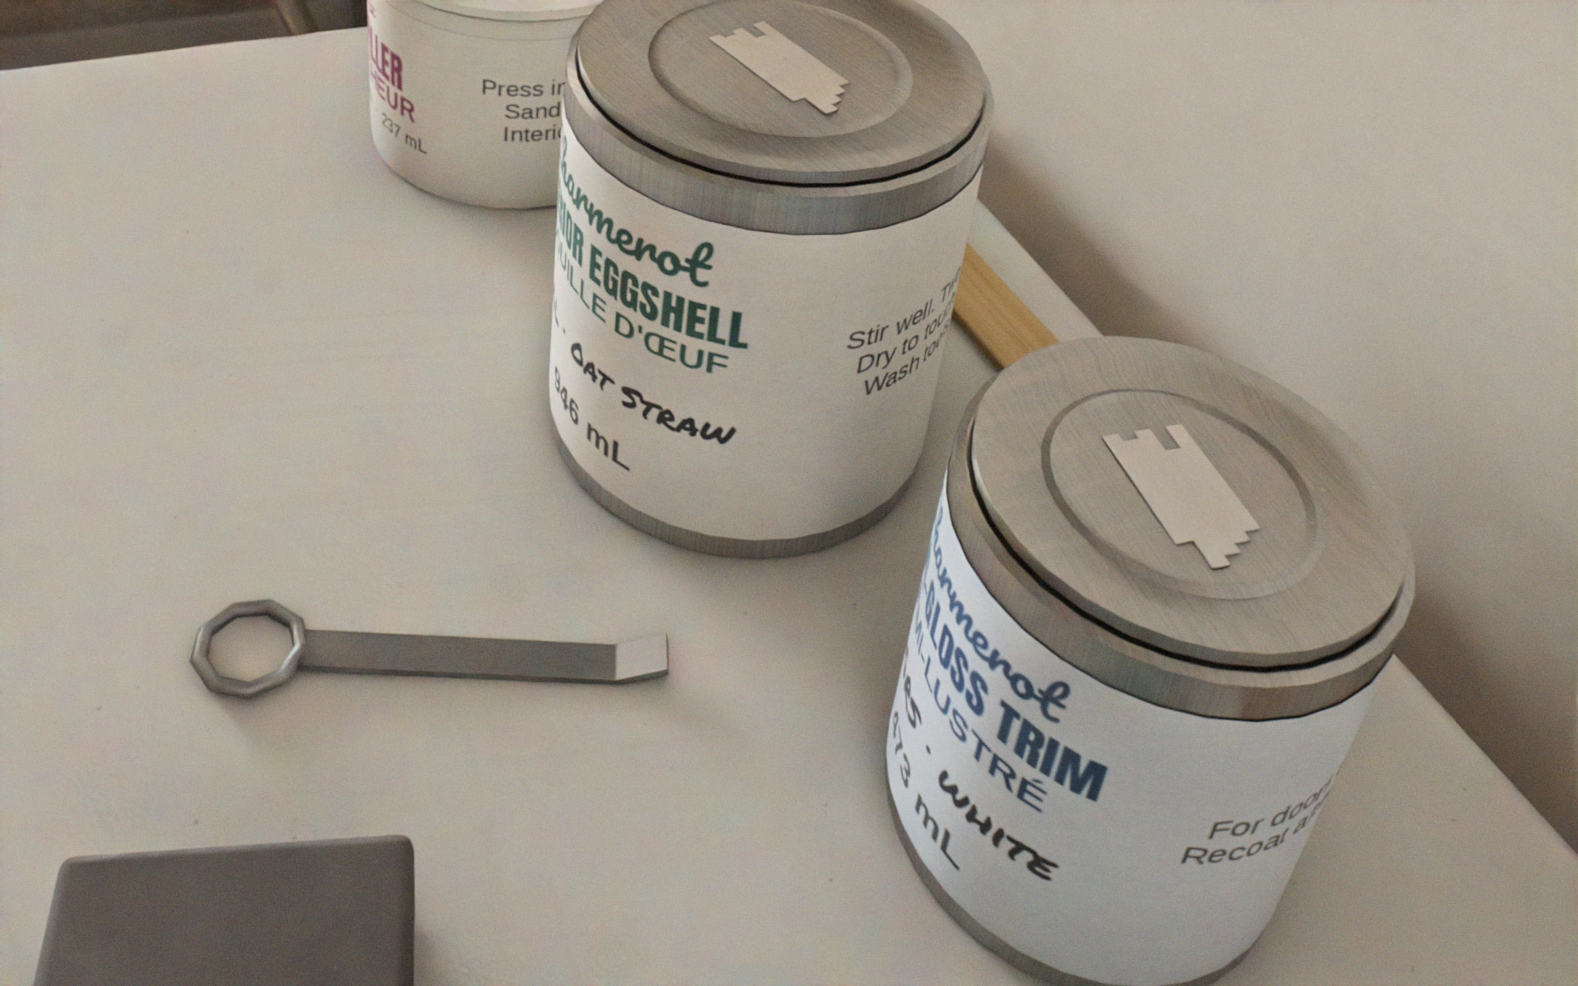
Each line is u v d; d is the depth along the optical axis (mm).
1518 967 318
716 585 390
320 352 456
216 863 296
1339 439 306
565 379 410
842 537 403
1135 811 278
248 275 484
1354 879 333
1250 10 468
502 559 393
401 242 504
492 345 463
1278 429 311
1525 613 399
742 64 385
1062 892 295
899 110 371
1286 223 464
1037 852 294
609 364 386
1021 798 291
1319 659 264
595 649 369
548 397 445
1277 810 280
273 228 506
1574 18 366
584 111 366
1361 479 297
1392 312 429
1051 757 282
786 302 355
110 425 425
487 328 470
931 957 312
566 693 360
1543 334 384
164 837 324
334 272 488
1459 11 396
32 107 558
